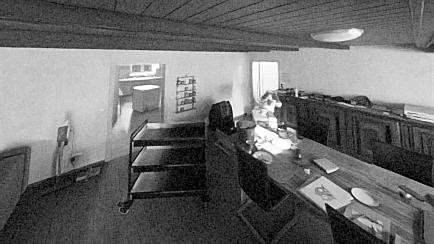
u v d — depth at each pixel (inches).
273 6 21.54
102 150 95.03
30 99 79.00
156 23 27.68
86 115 91.67
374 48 96.63
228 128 110.18
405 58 86.60
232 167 90.47
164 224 59.80
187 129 83.07
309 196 46.77
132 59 108.52
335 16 26.96
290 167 59.64
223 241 54.29
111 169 88.94
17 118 76.06
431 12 16.96
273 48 110.04
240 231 57.39
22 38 40.08
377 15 26.32
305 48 129.26
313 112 106.15
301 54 131.59
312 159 64.32
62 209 65.69
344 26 36.16
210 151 105.72
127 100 228.56
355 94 102.65
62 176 83.63
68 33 45.47
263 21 30.78
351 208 43.50
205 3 20.30
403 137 75.01
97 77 96.04
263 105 119.76
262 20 29.92
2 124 73.23
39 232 57.11
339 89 109.60
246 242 53.99
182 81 127.79
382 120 80.51
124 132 132.26
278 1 19.58
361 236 32.72
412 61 84.60
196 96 137.24
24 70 78.47
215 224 59.78
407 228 38.52
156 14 25.60
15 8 17.96
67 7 20.68
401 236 36.77
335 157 65.59
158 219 61.63
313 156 66.25
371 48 97.70
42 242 54.03
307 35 51.42
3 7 17.44
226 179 81.65
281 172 57.08
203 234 56.43
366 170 58.10
